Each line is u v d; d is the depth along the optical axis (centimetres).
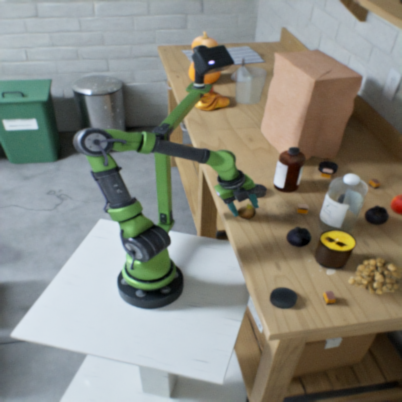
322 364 164.6
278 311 111.0
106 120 300.1
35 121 278.0
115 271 136.1
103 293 129.5
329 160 164.0
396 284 112.0
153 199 275.8
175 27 293.3
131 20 285.6
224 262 140.0
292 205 143.3
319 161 163.4
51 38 285.6
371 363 172.8
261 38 295.7
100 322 121.7
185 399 176.9
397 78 160.3
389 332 190.3
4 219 258.4
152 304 123.9
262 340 175.0
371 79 178.2
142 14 283.9
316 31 218.4
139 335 118.9
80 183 286.7
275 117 163.8
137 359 113.4
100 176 108.1
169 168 125.8
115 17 282.7
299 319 109.3
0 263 232.0
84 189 282.0
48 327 120.1
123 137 107.7
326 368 168.4
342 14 193.1
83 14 278.3
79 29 284.3
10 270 228.5
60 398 177.3
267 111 168.5
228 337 119.0
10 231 250.8
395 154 165.5
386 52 167.1
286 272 121.1
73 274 134.8
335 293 115.8
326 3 206.1
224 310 125.8
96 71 306.4
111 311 124.6
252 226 135.1
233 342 117.9
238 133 177.6
